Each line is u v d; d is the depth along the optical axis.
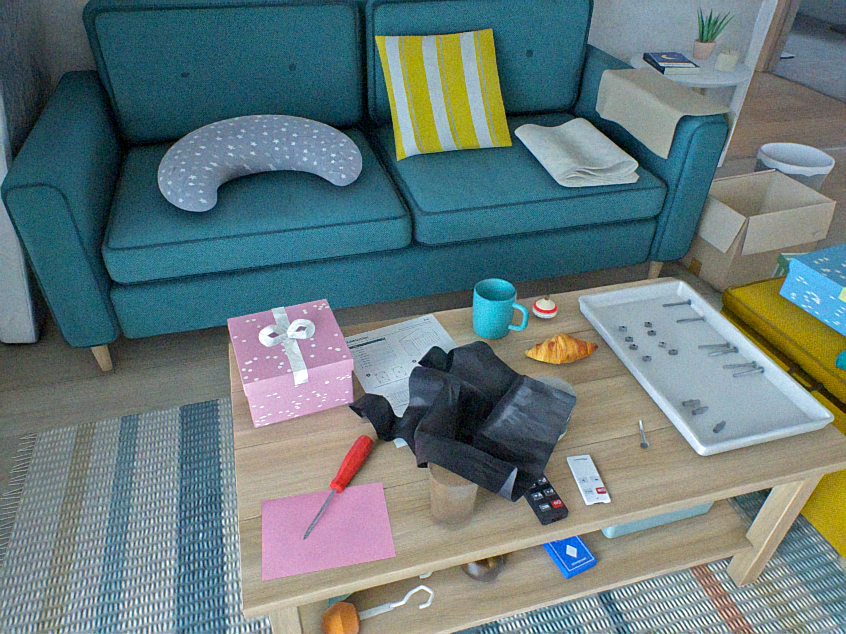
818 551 1.332
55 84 2.007
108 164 1.756
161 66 1.770
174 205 1.590
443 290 1.835
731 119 1.792
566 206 1.730
